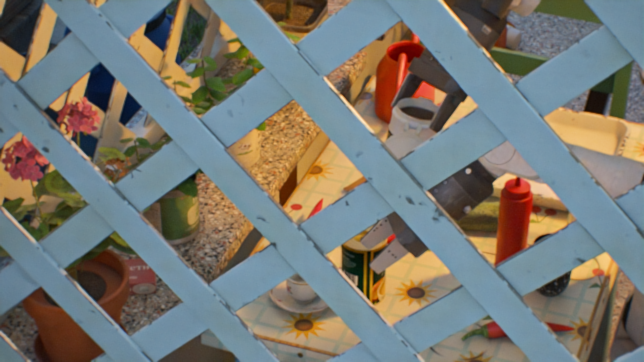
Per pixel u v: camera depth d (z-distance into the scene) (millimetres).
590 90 3764
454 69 1580
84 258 2255
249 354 1909
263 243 2749
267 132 2986
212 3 1643
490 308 1733
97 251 2250
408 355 1816
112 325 1970
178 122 1749
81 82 2616
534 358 1749
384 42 4161
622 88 3378
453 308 1762
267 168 2880
